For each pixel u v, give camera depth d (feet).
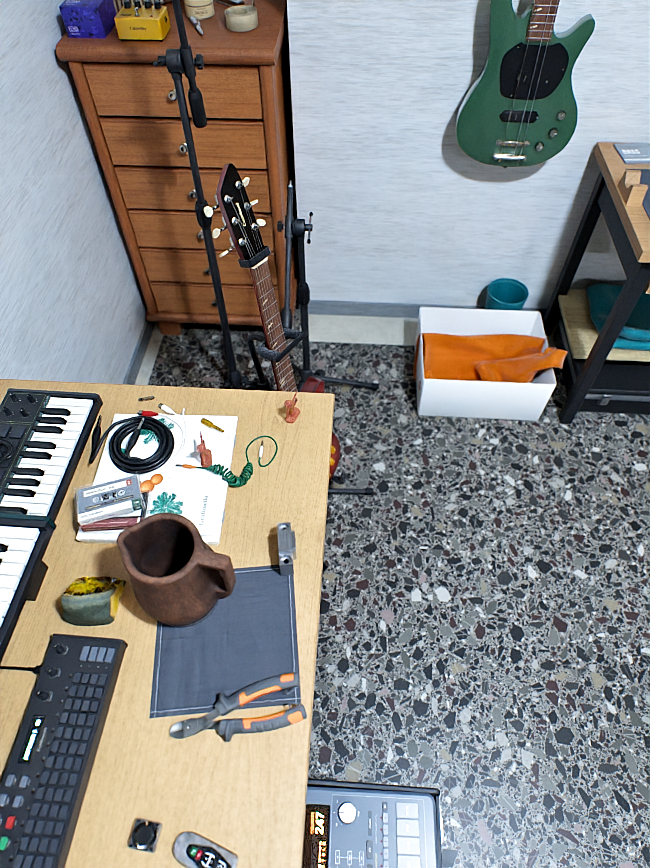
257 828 2.484
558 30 5.212
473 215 6.713
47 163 5.096
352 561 5.844
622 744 4.854
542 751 4.828
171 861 2.418
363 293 7.719
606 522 6.085
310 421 3.792
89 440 3.713
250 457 3.626
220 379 7.315
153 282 7.094
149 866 2.409
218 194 3.620
